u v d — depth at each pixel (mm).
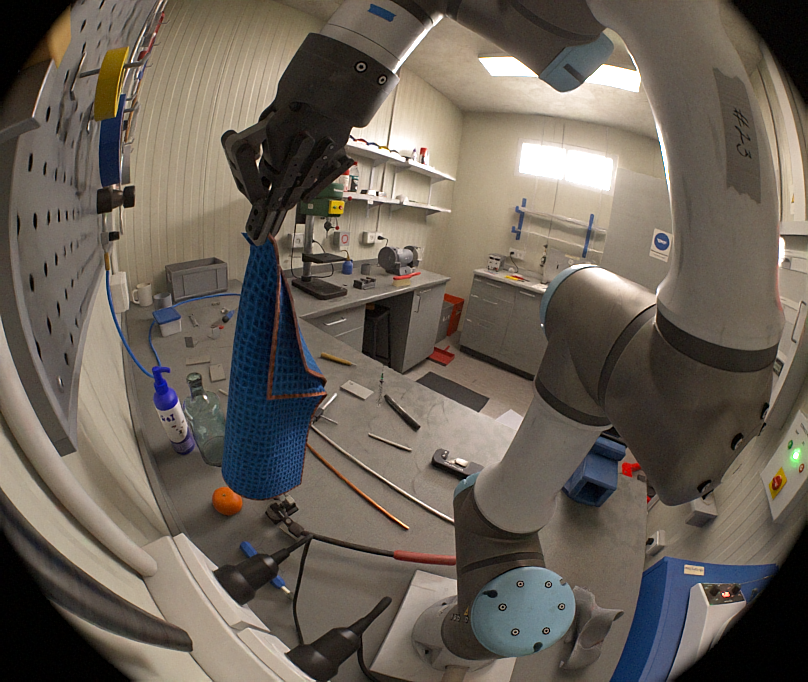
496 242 2979
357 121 155
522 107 2211
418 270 2462
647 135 1626
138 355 633
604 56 83
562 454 164
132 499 156
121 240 843
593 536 334
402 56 132
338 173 227
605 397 111
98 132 171
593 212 2264
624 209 1473
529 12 73
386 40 114
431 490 459
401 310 2133
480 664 122
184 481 350
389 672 133
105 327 358
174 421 375
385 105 1862
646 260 1438
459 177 3039
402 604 239
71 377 96
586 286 153
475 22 105
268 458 276
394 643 179
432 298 2287
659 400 73
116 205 293
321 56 112
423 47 1458
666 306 68
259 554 153
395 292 1786
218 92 932
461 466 510
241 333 239
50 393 57
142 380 545
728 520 267
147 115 696
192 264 1200
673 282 67
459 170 3014
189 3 451
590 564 278
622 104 1365
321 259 1421
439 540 359
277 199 193
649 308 102
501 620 111
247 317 236
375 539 352
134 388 478
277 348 225
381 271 2242
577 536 342
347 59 115
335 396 673
